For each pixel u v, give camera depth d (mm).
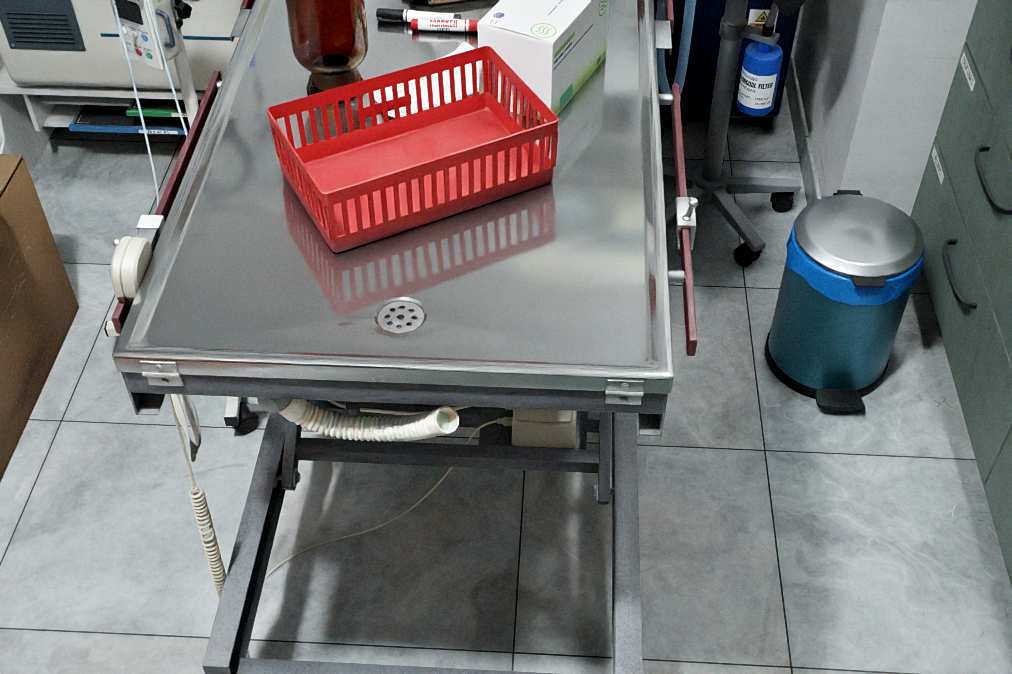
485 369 1313
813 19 3119
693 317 1411
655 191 1531
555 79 1617
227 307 1399
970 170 2383
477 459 2041
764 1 2949
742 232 2843
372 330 1373
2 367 2425
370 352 1346
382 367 1318
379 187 1421
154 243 1513
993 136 2263
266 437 2094
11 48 2790
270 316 1389
